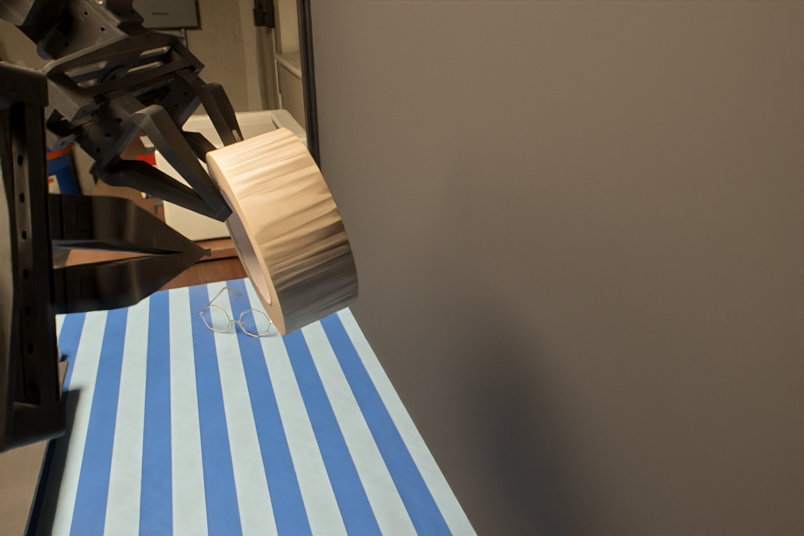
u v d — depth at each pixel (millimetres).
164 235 295
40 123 243
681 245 304
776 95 243
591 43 347
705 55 273
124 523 657
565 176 390
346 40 836
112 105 335
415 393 773
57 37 360
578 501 434
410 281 725
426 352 707
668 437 334
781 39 238
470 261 551
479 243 527
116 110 336
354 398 850
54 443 772
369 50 744
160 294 1137
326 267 339
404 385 815
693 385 310
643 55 309
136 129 351
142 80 371
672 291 315
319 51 1002
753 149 257
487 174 494
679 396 321
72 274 251
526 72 416
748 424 281
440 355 663
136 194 1774
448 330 629
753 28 249
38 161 242
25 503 623
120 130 341
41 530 649
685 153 293
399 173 704
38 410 238
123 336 1004
